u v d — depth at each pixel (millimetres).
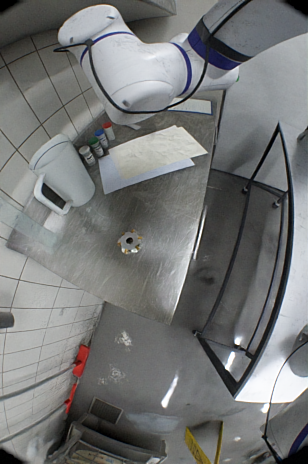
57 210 362
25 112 264
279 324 273
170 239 390
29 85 221
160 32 366
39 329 506
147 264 372
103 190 485
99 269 381
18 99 219
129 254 388
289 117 677
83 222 445
